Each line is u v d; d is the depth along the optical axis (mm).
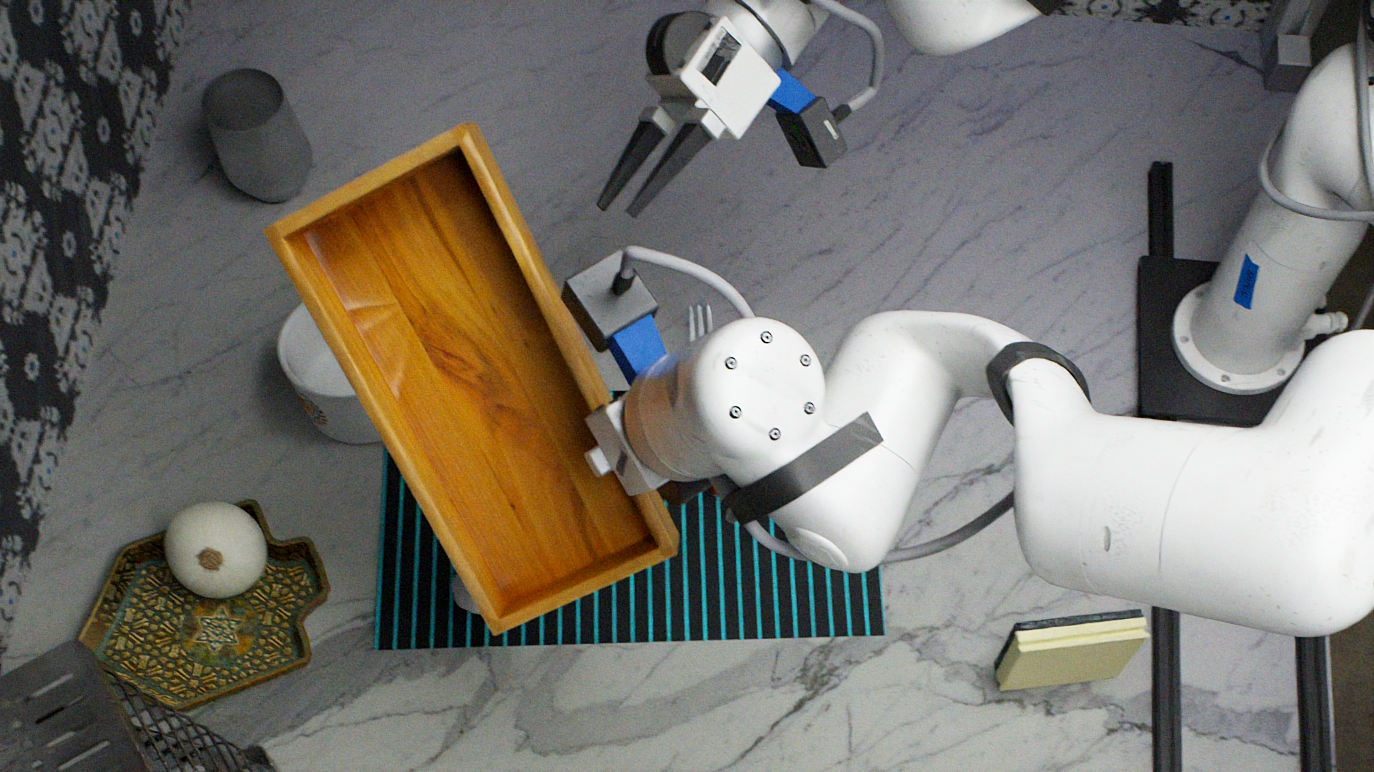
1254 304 1164
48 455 1213
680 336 1292
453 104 1375
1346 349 571
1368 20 938
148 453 1240
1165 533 575
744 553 1218
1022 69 1406
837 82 1395
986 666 1190
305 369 1250
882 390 711
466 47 1399
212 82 1249
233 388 1263
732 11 869
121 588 1179
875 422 710
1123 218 1348
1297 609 550
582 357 897
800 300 1308
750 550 1219
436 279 905
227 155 1262
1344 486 535
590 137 1366
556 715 1166
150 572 1194
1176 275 1295
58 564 1202
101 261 1274
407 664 1179
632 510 977
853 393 714
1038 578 1218
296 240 878
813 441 705
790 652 1190
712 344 679
